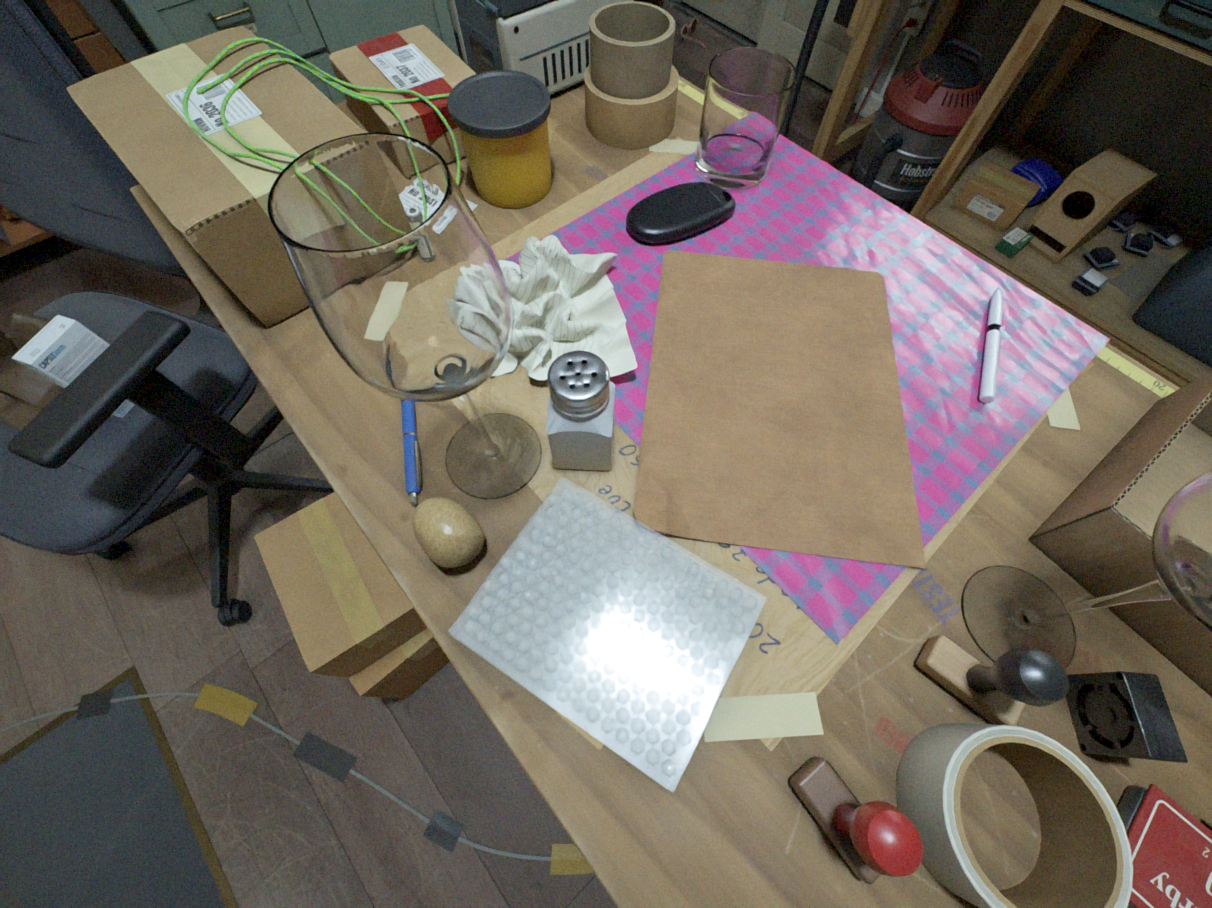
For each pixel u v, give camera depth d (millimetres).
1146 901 268
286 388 421
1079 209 1450
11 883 945
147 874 954
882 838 230
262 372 427
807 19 2033
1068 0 1063
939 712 321
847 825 265
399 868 963
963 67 1467
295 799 1009
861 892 280
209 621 1156
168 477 836
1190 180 1486
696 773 304
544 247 440
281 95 425
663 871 283
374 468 390
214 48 456
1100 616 349
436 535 319
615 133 555
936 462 398
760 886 281
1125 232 1505
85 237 816
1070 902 254
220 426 832
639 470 388
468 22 565
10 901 933
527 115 454
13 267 1624
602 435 338
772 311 462
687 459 394
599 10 513
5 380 836
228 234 374
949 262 495
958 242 1517
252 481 1183
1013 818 297
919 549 364
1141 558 313
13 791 1008
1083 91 1545
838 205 529
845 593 351
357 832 987
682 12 2406
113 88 426
